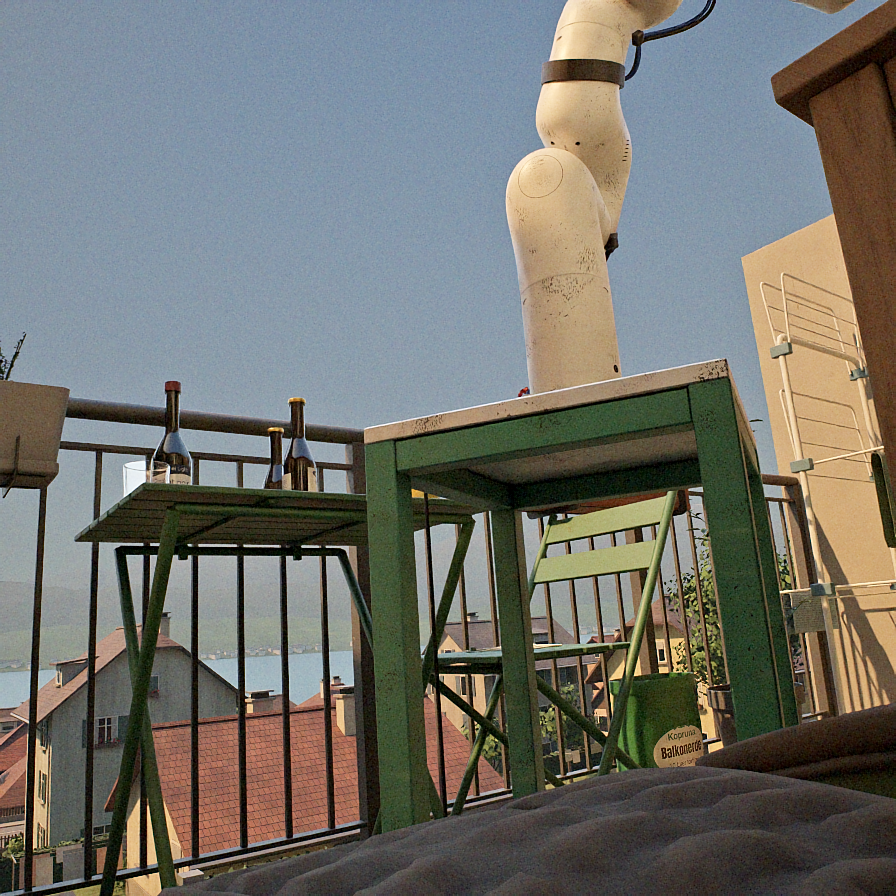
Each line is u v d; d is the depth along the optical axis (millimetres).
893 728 224
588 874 105
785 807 124
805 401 3020
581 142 827
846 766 230
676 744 1999
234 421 1676
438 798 1324
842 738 232
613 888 100
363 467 1844
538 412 623
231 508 1096
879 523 2743
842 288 2930
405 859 125
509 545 922
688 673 2173
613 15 816
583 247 772
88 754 1370
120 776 1149
